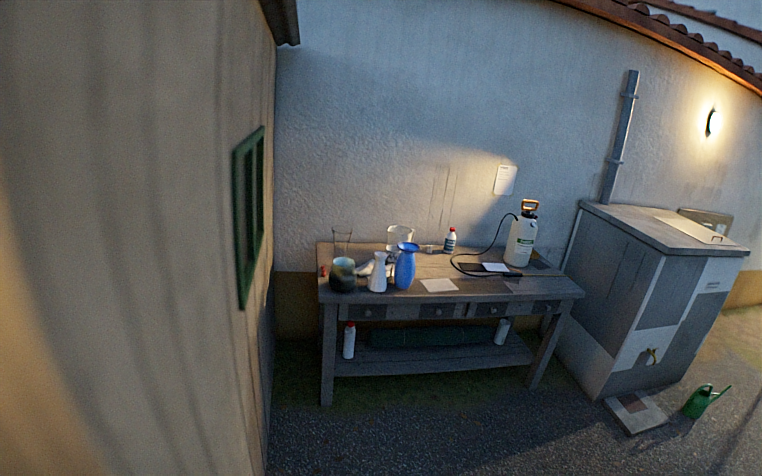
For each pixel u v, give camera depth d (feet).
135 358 1.241
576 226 8.445
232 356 3.233
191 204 1.971
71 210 0.839
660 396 7.453
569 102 7.234
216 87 2.304
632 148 7.898
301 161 7.111
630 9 5.936
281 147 6.941
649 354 6.998
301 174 7.221
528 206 8.190
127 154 1.153
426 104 6.941
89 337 0.927
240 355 3.616
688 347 7.278
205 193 2.267
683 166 8.333
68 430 0.834
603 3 5.860
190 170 1.913
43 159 0.699
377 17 6.127
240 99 3.150
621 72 7.038
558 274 7.286
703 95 7.481
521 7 6.271
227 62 2.490
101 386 0.971
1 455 0.881
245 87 3.336
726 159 8.457
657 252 5.982
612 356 6.963
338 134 6.984
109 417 0.996
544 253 8.818
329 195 7.481
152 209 1.418
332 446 6.203
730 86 7.437
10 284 0.630
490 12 6.274
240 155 3.136
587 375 7.680
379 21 6.163
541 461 5.982
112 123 1.021
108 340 1.043
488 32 6.445
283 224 7.609
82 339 0.888
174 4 1.350
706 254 5.928
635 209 8.144
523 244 7.208
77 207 0.868
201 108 2.009
